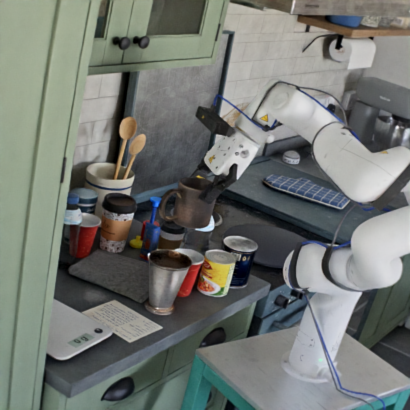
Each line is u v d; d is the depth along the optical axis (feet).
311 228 7.932
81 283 5.934
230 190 8.422
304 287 4.860
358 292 5.091
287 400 5.095
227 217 7.923
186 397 5.676
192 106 7.846
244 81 8.728
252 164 9.424
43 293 4.440
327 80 10.428
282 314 7.013
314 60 9.873
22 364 4.563
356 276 4.558
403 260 10.081
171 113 7.603
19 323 4.375
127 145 7.155
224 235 7.347
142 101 7.167
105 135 7.180
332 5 6.293
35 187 4.002
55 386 4.796
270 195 8.487
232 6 7.894
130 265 6.264
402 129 10.236
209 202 5.146
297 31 9.252
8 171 3.827
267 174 9.144
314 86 10.190
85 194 6.414
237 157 5.048
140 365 5.484
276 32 8.820
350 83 11.079
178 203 5.226
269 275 6.834
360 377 5.516
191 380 5.599
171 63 5.837
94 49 5.098
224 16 6.115
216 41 6.181
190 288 6.028
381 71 11.091
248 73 8.722
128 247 6.683
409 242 4.167
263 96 4.991
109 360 5.029
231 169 5.039
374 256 4.129
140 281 6.040
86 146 7.030
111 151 7.357
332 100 10.560
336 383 5.390
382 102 10.440
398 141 10.322
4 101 3.600
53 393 4.829
